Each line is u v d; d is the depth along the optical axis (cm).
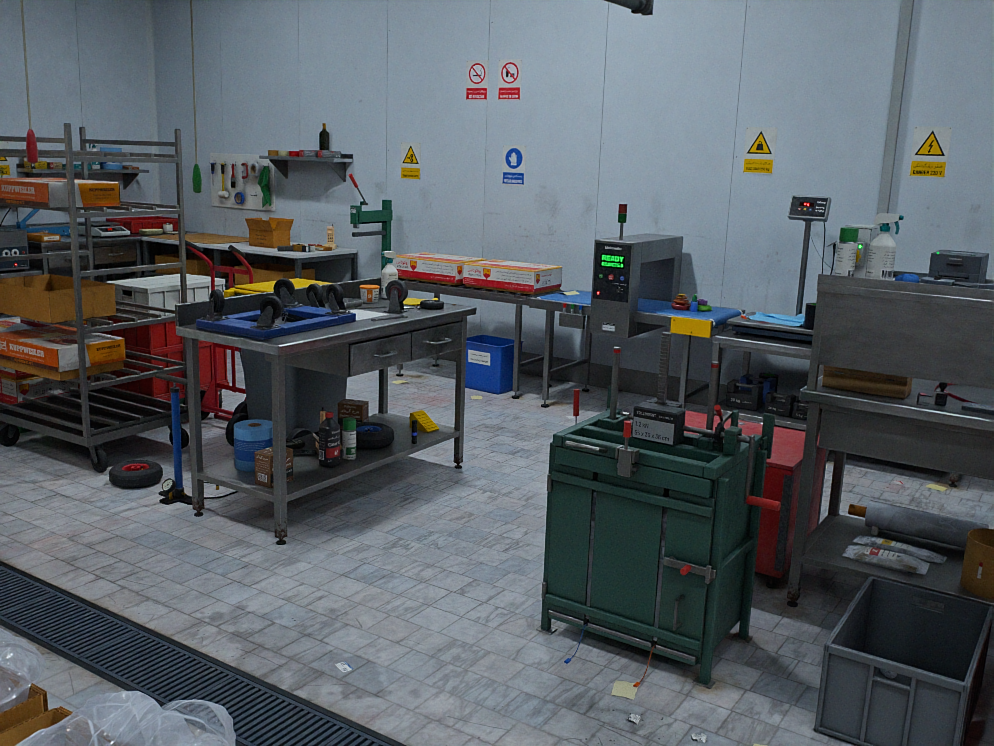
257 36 858.3
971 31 551.4
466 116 750.9
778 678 323.5
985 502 502.5
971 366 325.0
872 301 339.2
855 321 343.6
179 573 387.0
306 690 306.6
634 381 709.2
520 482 509.0
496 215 751.1
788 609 374.0
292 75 843.3
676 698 309.4
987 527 374.1
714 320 593.0
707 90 642.3
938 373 331.2
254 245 828.4
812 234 620.4
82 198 480.8
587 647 339.8
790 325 577.0
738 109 633.0
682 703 306.6
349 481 501.4
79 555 400.4
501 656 331.6
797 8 601.8
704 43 638.0
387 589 379.4
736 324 586.9
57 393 579.1
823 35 596.1
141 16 924.5
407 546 421.4
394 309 484.7
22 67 834.7
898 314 335.1
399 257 725.9
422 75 767.2
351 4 794.2
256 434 441.0
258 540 422.2
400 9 768.1
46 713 116.4
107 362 506.3
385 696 304.8
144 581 378.8
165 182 960.5
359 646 335.0
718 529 305.1
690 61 645.3
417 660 327.1
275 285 462.1
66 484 482.5
